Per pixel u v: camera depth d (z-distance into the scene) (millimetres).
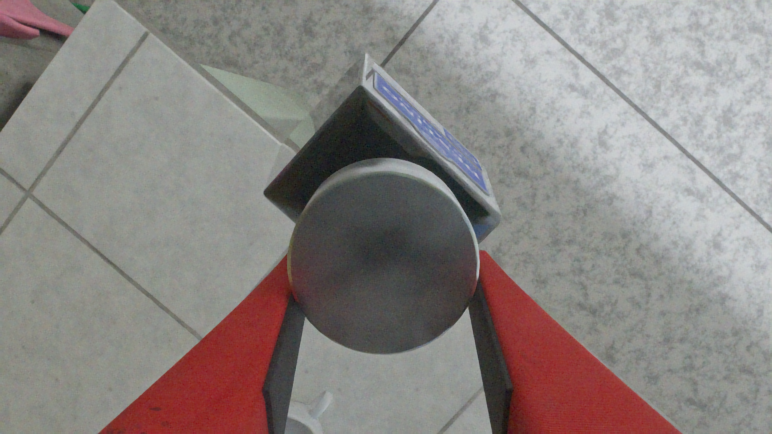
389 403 536
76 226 530
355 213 128
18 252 536
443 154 195
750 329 1315
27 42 615
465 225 129
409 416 537
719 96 1254
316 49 1285
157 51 506
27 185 528
